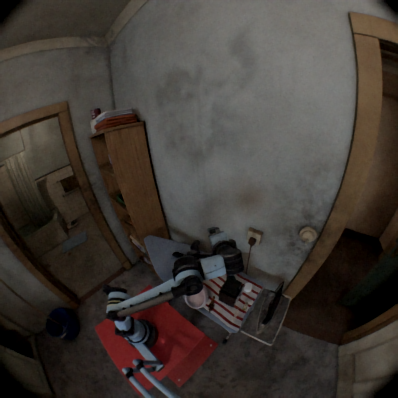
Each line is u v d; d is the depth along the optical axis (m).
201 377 0.655
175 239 1.450
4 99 0.317
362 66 0.165
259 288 0.703
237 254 0.274
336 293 1.066
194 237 1.181
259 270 0.855
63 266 1.646
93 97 0.952
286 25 0.242
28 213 1.530
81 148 1.028
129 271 1.726
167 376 0.654
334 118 0.319
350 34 0.132
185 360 0.797
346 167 0.344
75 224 2.629
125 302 0.268
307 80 0.317
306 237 0.517
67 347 0.645
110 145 0.790
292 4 0.175
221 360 0.790
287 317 1.039
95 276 1.592
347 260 1.382
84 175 1.103
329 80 0.270
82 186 1.109
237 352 0.840
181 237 1.338
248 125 0.534
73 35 0.480
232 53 0.412
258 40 0.331
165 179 1.080
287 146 0.473
